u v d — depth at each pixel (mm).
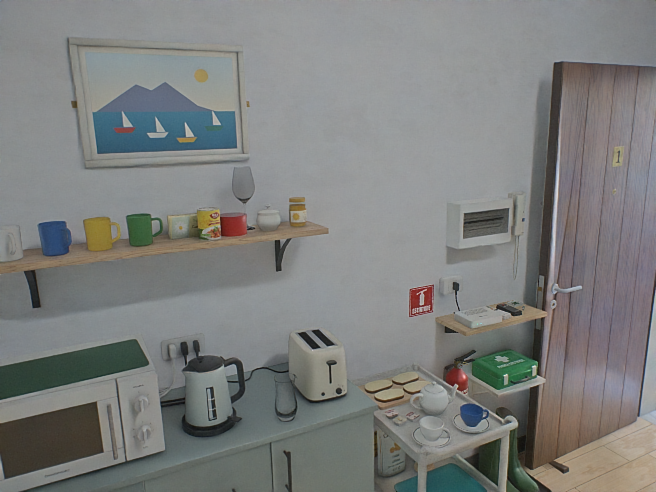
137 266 1827
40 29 1564
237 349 2063
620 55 2726
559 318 2668
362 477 1868
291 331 2158
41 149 1626
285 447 1693
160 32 1714
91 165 1681
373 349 2370
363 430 1828
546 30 2464
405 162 2249
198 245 1685
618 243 2792
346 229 2181
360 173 2159
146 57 1702
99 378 1481
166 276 1880
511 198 2542
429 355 2532
